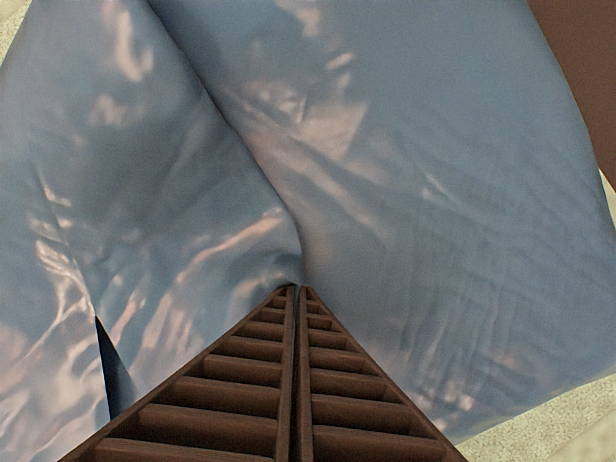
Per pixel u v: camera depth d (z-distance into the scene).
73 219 0.135
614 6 0.241
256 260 0.150
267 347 0.110
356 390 0.103
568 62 0.242
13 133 0.128
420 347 0.174
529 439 0.248
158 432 0.083
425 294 0.171
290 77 0.152
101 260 0.142
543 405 0.247
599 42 0.242
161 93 0.120
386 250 0.168
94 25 0.111
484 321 0.177
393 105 0.161
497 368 0.182
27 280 0.142
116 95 0.118
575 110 0.187
